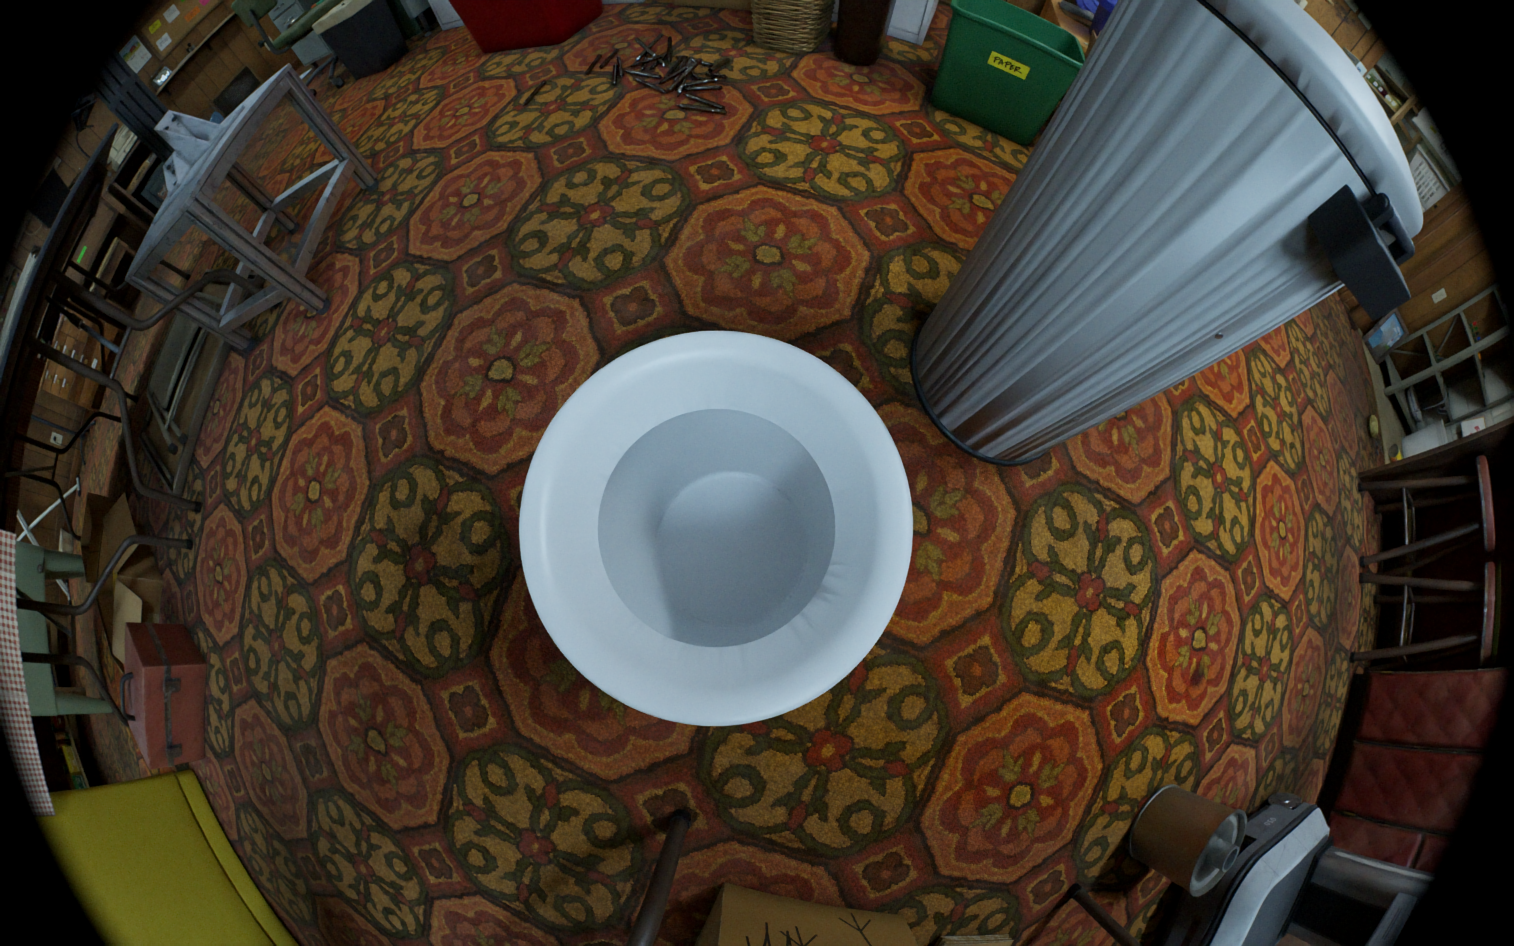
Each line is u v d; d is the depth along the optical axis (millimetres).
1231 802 506
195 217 288
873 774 563
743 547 613
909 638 597
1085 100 198
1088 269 279
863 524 320
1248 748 528
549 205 732
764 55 829
